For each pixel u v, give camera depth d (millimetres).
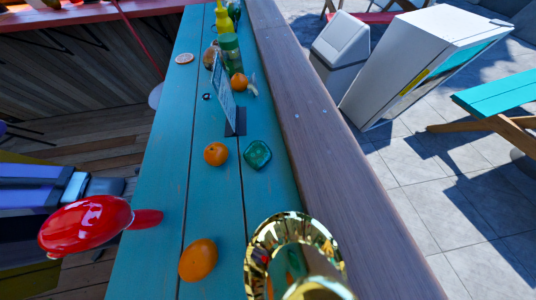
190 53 547
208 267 199
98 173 1338
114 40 1187
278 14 600
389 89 1063
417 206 1116
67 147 1494
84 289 935
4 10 841
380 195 234
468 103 1029
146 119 1652
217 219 268
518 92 1066
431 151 1342
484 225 1040
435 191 1166
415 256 194
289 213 128
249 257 113
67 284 950
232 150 341
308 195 237
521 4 2461
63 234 142
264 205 278
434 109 1595
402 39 889
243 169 316
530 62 1945
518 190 1153
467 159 1292
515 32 2257
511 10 2560
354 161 264
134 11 812
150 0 883
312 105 337
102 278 960
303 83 377
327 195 236
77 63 1284
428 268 187
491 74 1847
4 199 238
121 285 226
